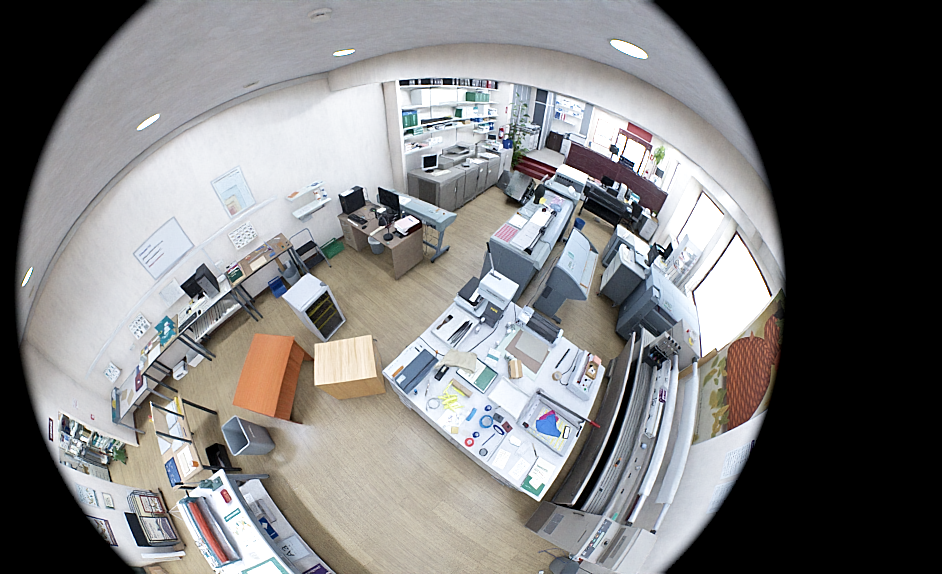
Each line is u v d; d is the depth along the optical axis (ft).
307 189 10.781
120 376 5.745
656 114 1.555
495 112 17.475
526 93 17.875
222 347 10.381
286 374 7.485
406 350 6.545
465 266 12.751
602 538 1.494
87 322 3.493
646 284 6.993
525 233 8.998
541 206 10.621
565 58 2.337
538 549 3.536
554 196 11.441
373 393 8.500
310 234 12.655
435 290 11.820
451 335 6.900
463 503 5.588
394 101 10.523
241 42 1.331
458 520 5.159
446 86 12.983
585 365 5.217
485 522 4.930
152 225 5.744
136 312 6.302
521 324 6.733
